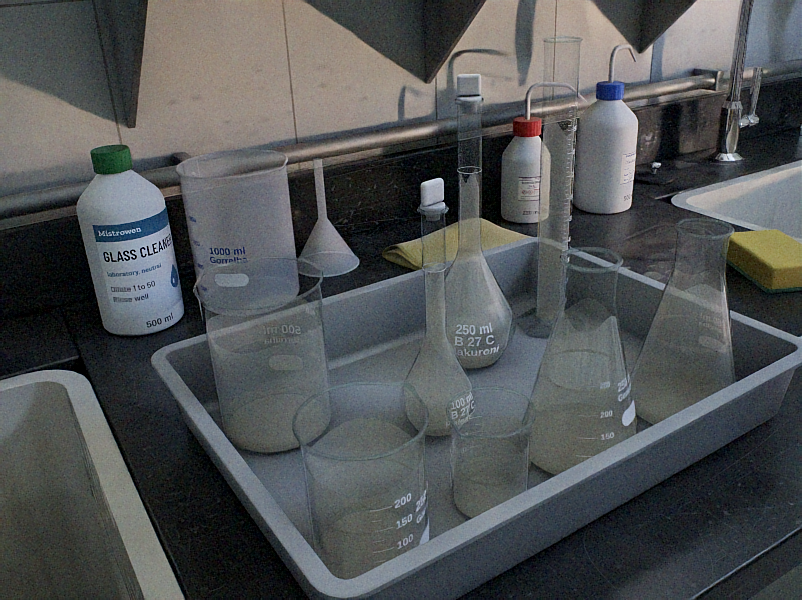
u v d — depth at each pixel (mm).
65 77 739
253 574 438
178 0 769
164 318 726
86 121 763
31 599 724
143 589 433
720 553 435
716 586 415
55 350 703
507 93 1027
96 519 711
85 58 742
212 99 822
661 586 415
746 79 1216
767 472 499
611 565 431
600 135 939
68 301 796
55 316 772
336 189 918
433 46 918
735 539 445
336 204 925
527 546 426
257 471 519
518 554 425
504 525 402
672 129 1194
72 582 741
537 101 1059
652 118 1162
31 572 715
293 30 842
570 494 427
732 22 1212
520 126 924
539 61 1036
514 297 745
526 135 925
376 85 920
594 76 1098
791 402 572
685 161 1197
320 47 866
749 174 1125
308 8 842
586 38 1066
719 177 1110
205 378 588
